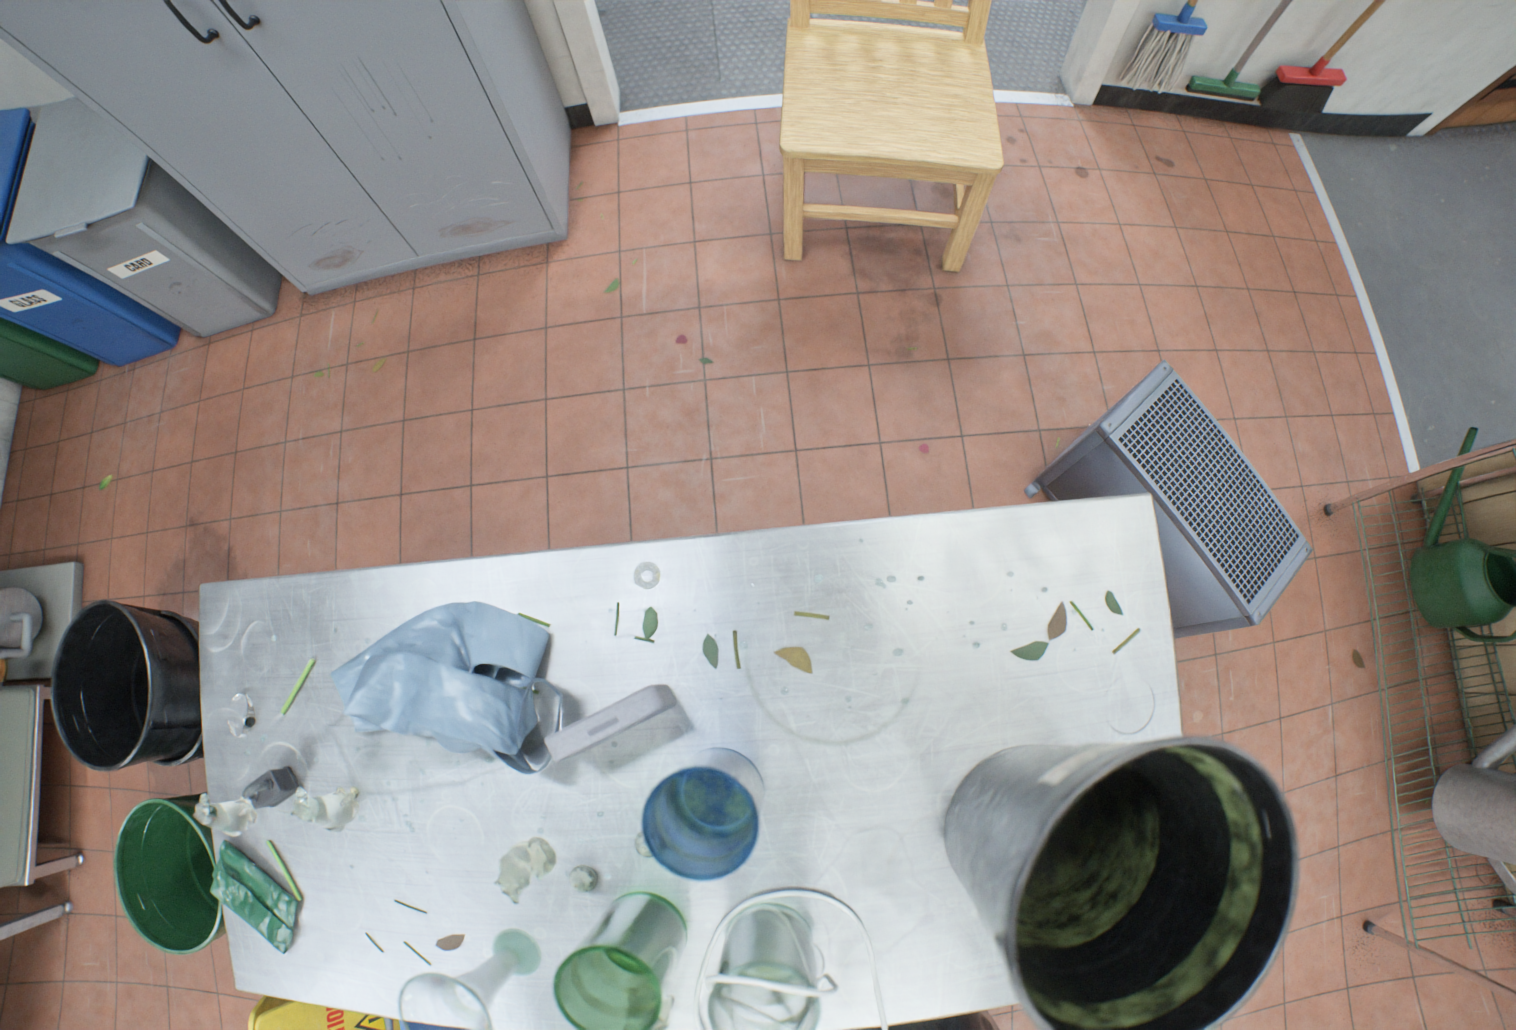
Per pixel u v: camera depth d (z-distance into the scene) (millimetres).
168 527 1843
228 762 844
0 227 1280
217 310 1821
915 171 1461
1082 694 808
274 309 1943
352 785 832
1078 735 800
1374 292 1782
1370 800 1504
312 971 784
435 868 808
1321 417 1716
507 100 1384
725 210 1912
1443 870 1314
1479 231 1807
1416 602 1438
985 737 806
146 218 1317
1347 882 1467
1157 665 808
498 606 865
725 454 1781
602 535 1760
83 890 1640
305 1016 1099
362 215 1633
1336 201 1851
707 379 1820
